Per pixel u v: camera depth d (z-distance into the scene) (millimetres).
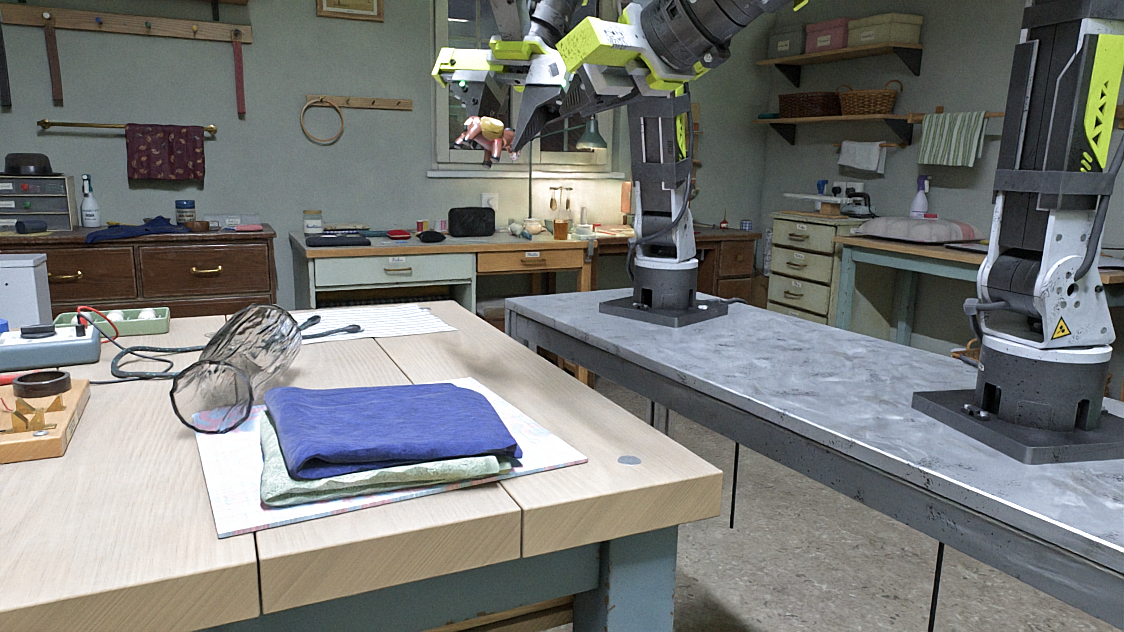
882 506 631
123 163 3023
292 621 517
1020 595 2024
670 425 1412
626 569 610
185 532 499
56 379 709
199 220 3174
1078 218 614
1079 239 619
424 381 831
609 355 977
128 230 2735
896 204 3520
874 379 827
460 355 939
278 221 3303
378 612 542
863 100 3600
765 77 4216
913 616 1917
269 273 3001
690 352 922
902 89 3383
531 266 3160
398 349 961
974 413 666
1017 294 639
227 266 2903
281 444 559
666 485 591
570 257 3227
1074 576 506
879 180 3600
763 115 4022
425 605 557
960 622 1899
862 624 1878
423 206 3556
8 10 2769
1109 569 488
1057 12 600
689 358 895
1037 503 538
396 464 555
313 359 908
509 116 3737
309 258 2799
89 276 2721
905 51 3303
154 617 450
